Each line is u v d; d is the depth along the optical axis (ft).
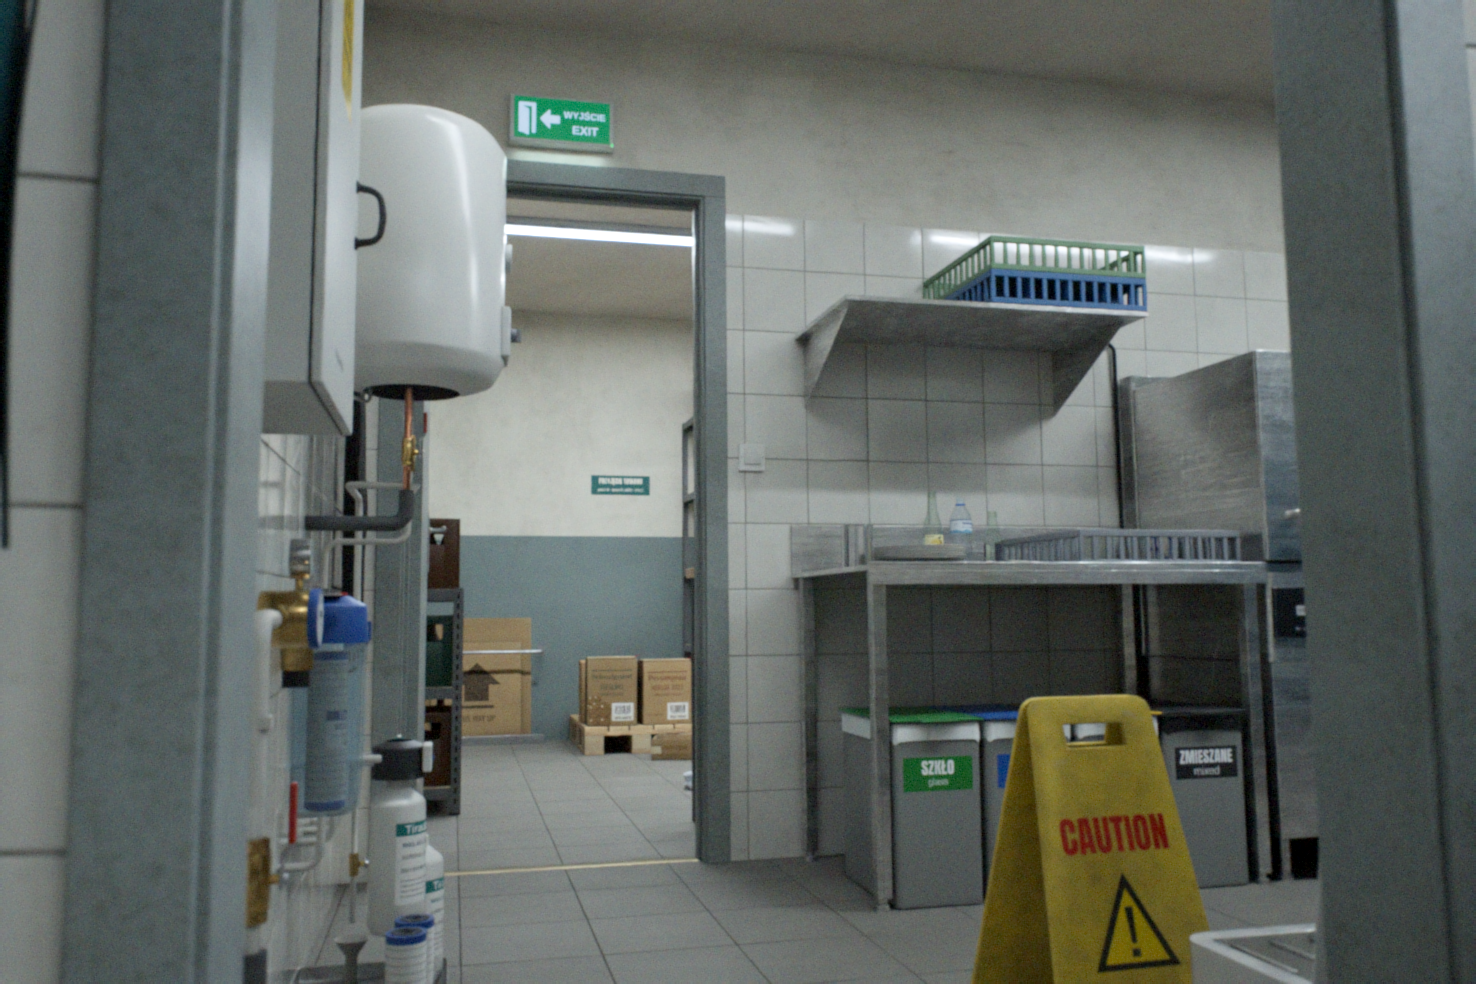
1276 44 3.564
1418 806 2.995
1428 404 3.035
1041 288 11.629
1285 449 10.711
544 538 22.673
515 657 22.161
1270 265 13.552
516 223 17.536
